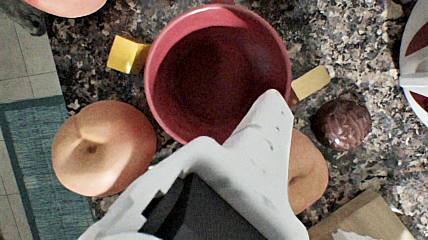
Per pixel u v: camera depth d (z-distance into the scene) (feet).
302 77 0.656
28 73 3.616
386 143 0.691
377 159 0.700
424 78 0.448
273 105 0.249
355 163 0.705
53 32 0.672
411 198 0.718
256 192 0.164
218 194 0.171
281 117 0.245
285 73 0.364
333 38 0.646
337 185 0.719
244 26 0.409
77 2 0.517
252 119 0.226
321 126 0.650
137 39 0.666
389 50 0.646
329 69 0.661
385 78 0.659
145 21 0.657
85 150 0.500
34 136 3.782
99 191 0.495
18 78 3.636
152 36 0.663
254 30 0.397
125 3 0.651
